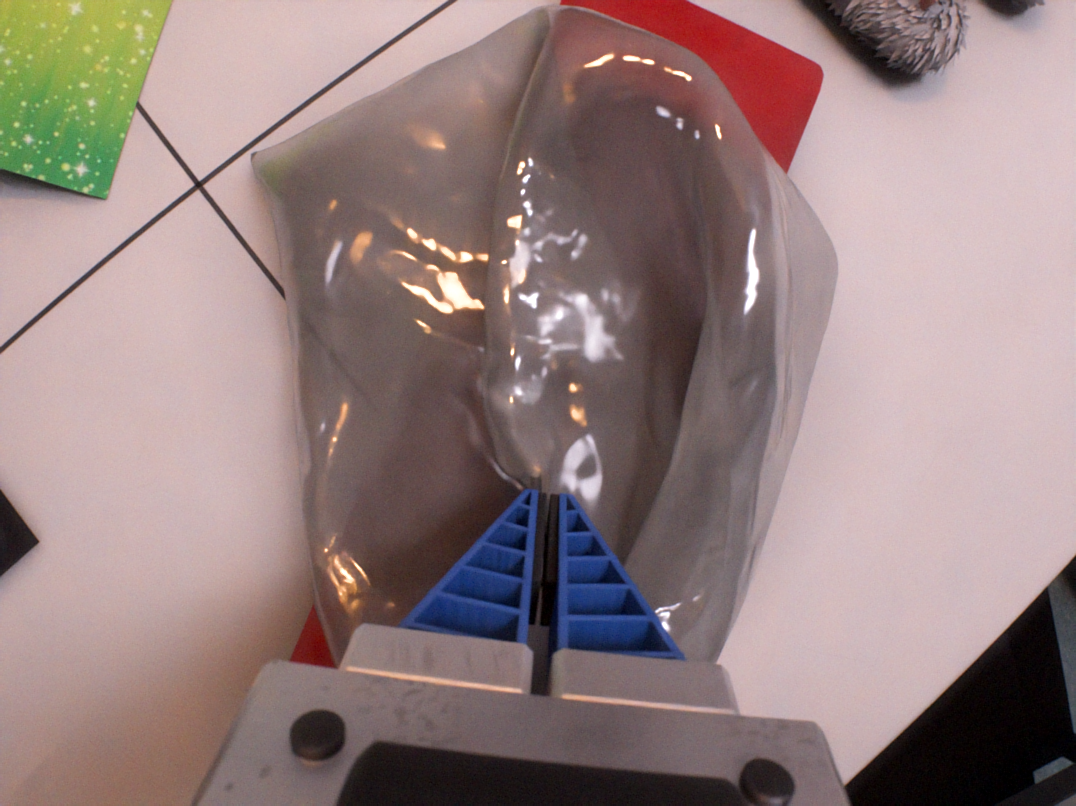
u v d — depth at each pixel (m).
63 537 0.229
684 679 0.097
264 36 0.240
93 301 0.232
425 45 0.245
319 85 0.241
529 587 0.119
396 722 0.076
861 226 0.260
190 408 0.235
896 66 0.252
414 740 0.074
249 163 0.238
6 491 0.228
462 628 0.115
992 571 0.263
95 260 0.232
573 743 0.076
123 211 0.234
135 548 0.232
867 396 0.259
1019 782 0.778
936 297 0.263
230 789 0.065
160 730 0.231
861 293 0.260
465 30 0.247
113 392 0.232
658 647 0.111
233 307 0.237
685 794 0.057
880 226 0.261
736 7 0.257
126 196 0.234
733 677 0.252
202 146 0.237
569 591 0.121
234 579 0.235
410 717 0.076
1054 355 0.268
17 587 0.227
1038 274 0.268
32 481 0.229
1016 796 0.445
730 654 0.252
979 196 0.266
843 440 0.258
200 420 0.235
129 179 0.234
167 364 0.234
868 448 0.259
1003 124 0.268
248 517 0.236
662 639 0.110
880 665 0.258
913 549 0.260
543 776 0.058
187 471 0.234
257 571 0.236
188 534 0.234
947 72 0.266
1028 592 0.265
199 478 0.235
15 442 0.228
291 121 0.240
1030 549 0.265
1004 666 0.778
